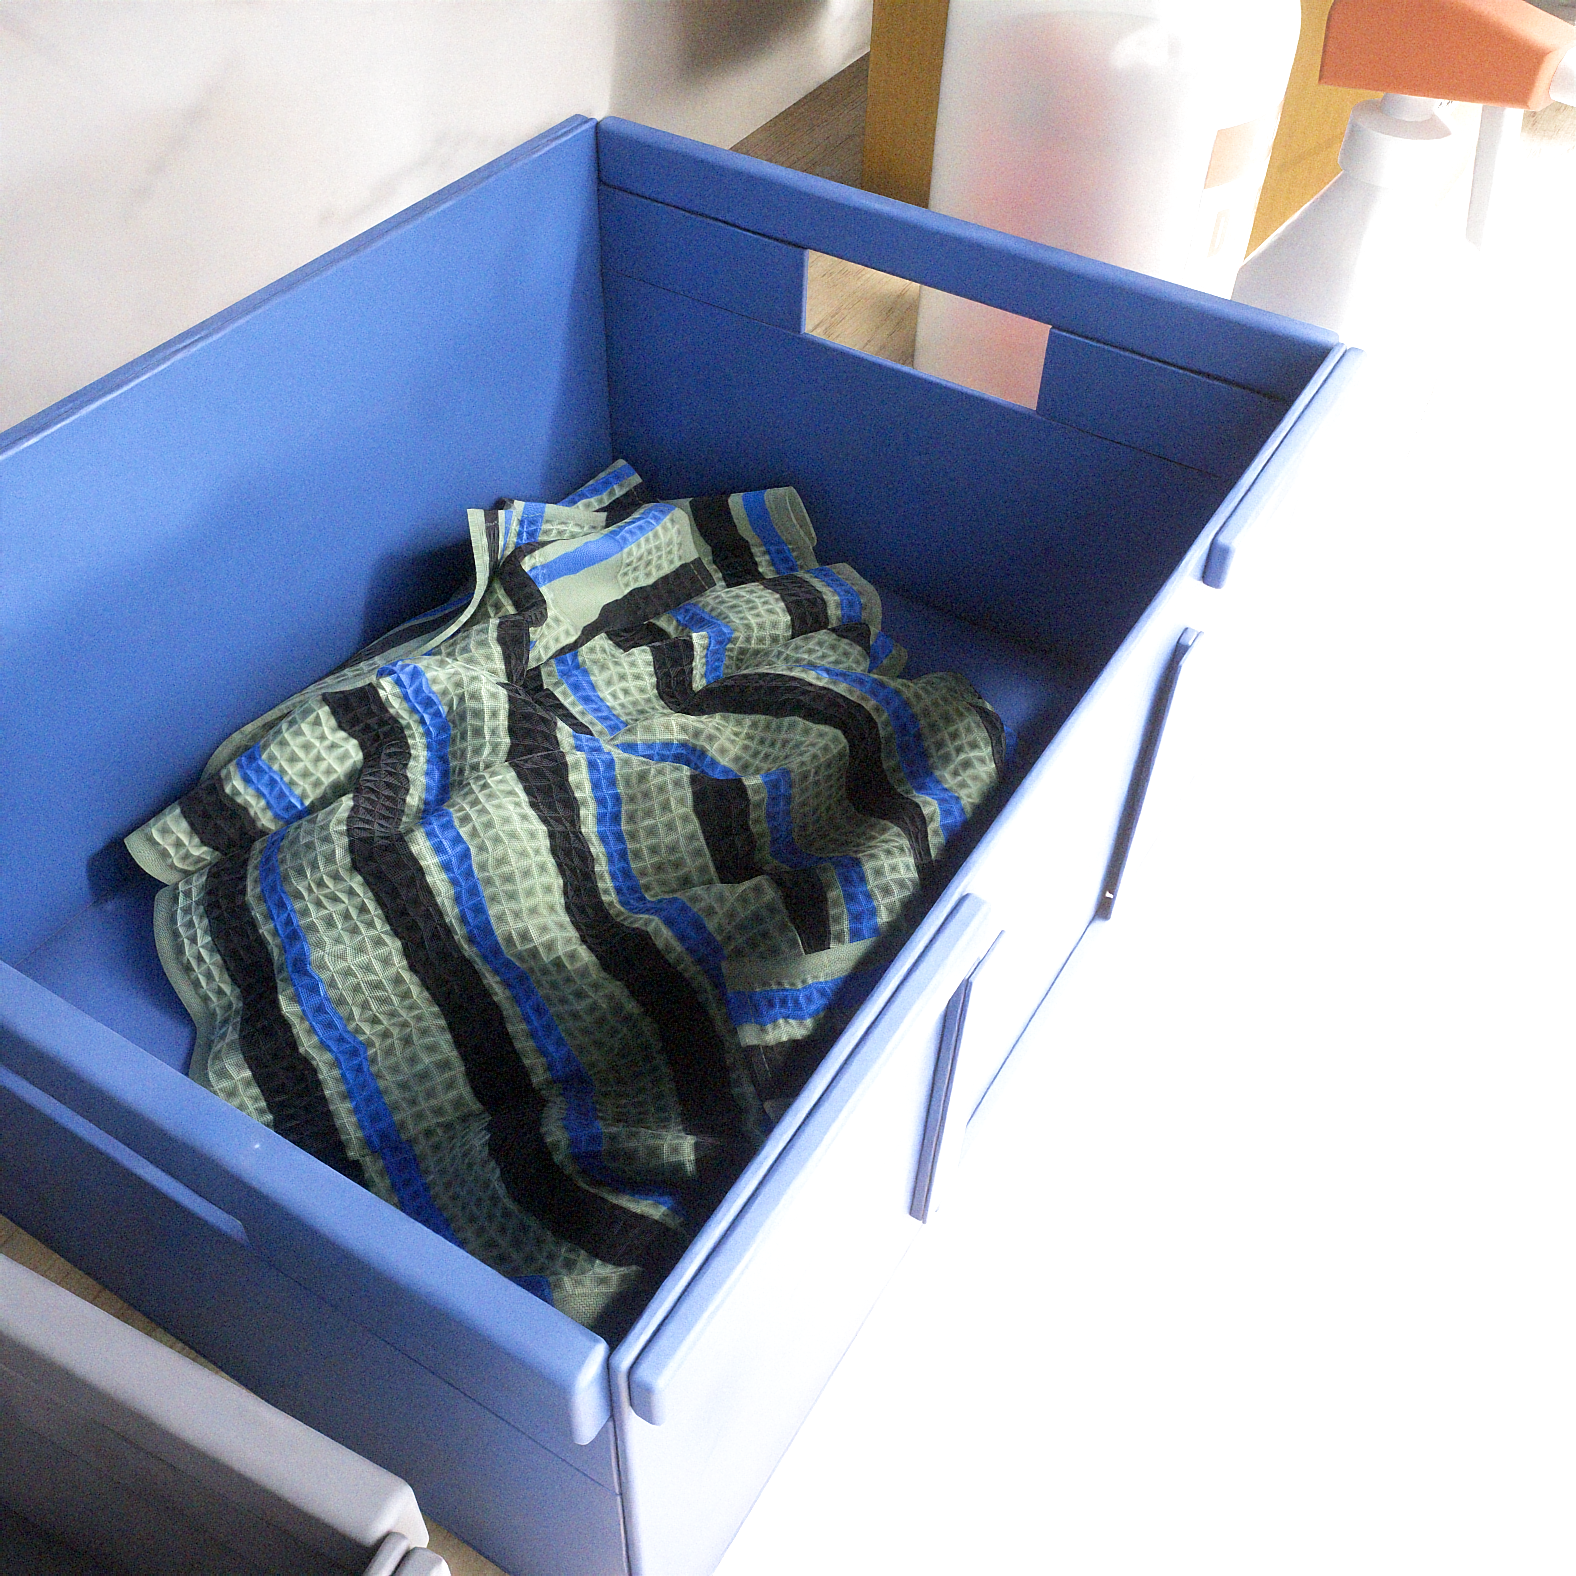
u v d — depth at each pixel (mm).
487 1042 478
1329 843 581
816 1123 292
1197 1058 511
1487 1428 660
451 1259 270
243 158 723
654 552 636
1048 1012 485
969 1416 426
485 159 876
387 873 471
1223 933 548
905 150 911
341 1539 243
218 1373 427
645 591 642
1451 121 540
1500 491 747
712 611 614
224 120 705
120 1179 356
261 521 531
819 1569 397
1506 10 499
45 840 503
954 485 616
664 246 620
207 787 513
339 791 525
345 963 473
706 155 584
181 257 712
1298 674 648
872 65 889
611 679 581
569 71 913
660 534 635
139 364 468
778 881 479
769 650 590
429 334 567
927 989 315
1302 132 789
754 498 645
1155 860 572
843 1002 468
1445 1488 642
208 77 688
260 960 486
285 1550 269
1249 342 515
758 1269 279
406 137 813
